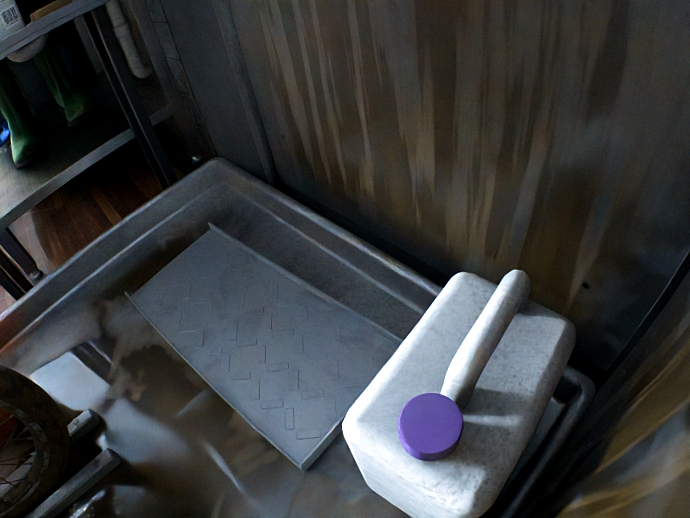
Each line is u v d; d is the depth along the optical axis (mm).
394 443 265
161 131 1281
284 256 734
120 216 975
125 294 701
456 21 329
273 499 451
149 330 662
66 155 858
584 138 308
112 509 450
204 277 722
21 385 359
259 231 791
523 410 264
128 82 694
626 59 237
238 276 713
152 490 469
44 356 650
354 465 470
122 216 973
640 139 267
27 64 1195
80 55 1175
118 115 956
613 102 267
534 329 306
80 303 732
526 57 303
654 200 286
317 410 525
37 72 1241
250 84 667
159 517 442
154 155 828
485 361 250
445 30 344
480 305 330
